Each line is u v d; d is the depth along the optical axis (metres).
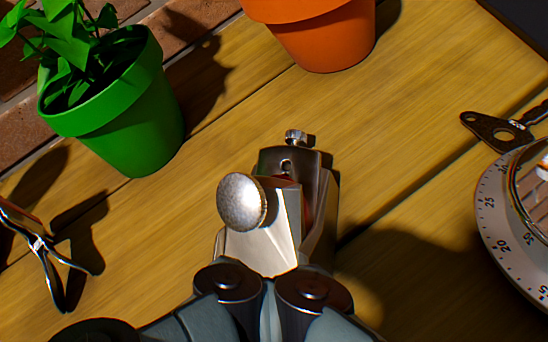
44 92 0.299
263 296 0.073
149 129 0.270
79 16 0.289
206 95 0.343
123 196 0.287
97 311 0.216
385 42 0.276
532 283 0.115
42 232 0.264
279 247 0.157
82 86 0.328
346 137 0.225
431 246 0.157
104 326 0.061
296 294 0.070
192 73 0.391
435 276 0.148
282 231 0.158
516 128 0.175
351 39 0.254
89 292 0.230
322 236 0.165
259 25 0.401
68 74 0.264
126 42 0.290
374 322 0.146
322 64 0.273
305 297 0.069
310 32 0.251
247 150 0.259
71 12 0.214
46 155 0.412
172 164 0.288
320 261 0.158
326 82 0.273
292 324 0.066
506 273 0.122
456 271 0.145
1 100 0.399
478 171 0.171
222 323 0.065
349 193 0.195
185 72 0.401
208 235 0.219
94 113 0.239
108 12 0.258
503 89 0.198
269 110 0.281
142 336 0.058
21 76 0.396
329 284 0.074
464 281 0.141
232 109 0.305
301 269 0.081
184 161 0.283
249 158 0.251
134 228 0.254
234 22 0.440
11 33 0.255
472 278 0.141
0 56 0.383
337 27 0.245
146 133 0.270
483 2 0.247
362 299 0.154
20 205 0.354
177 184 0.267
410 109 0.218
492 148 0.175
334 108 0.249
